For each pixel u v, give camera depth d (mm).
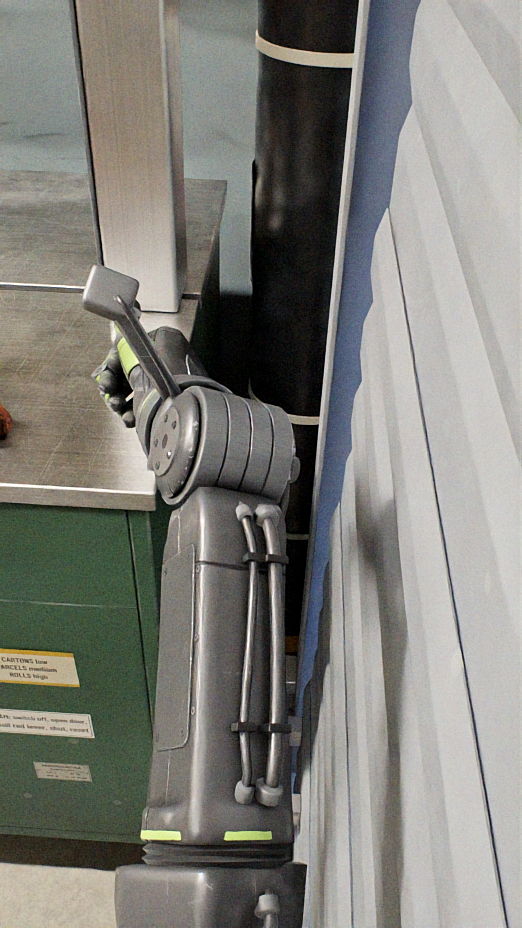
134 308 601
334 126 864
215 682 359
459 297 385
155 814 347
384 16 600
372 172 677
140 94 738
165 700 383
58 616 802
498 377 303
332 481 906
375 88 633
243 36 1151
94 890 1183
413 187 528
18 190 1141
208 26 1145
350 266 734
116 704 900
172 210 811
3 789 1046
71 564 750
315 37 811
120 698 892
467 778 284
